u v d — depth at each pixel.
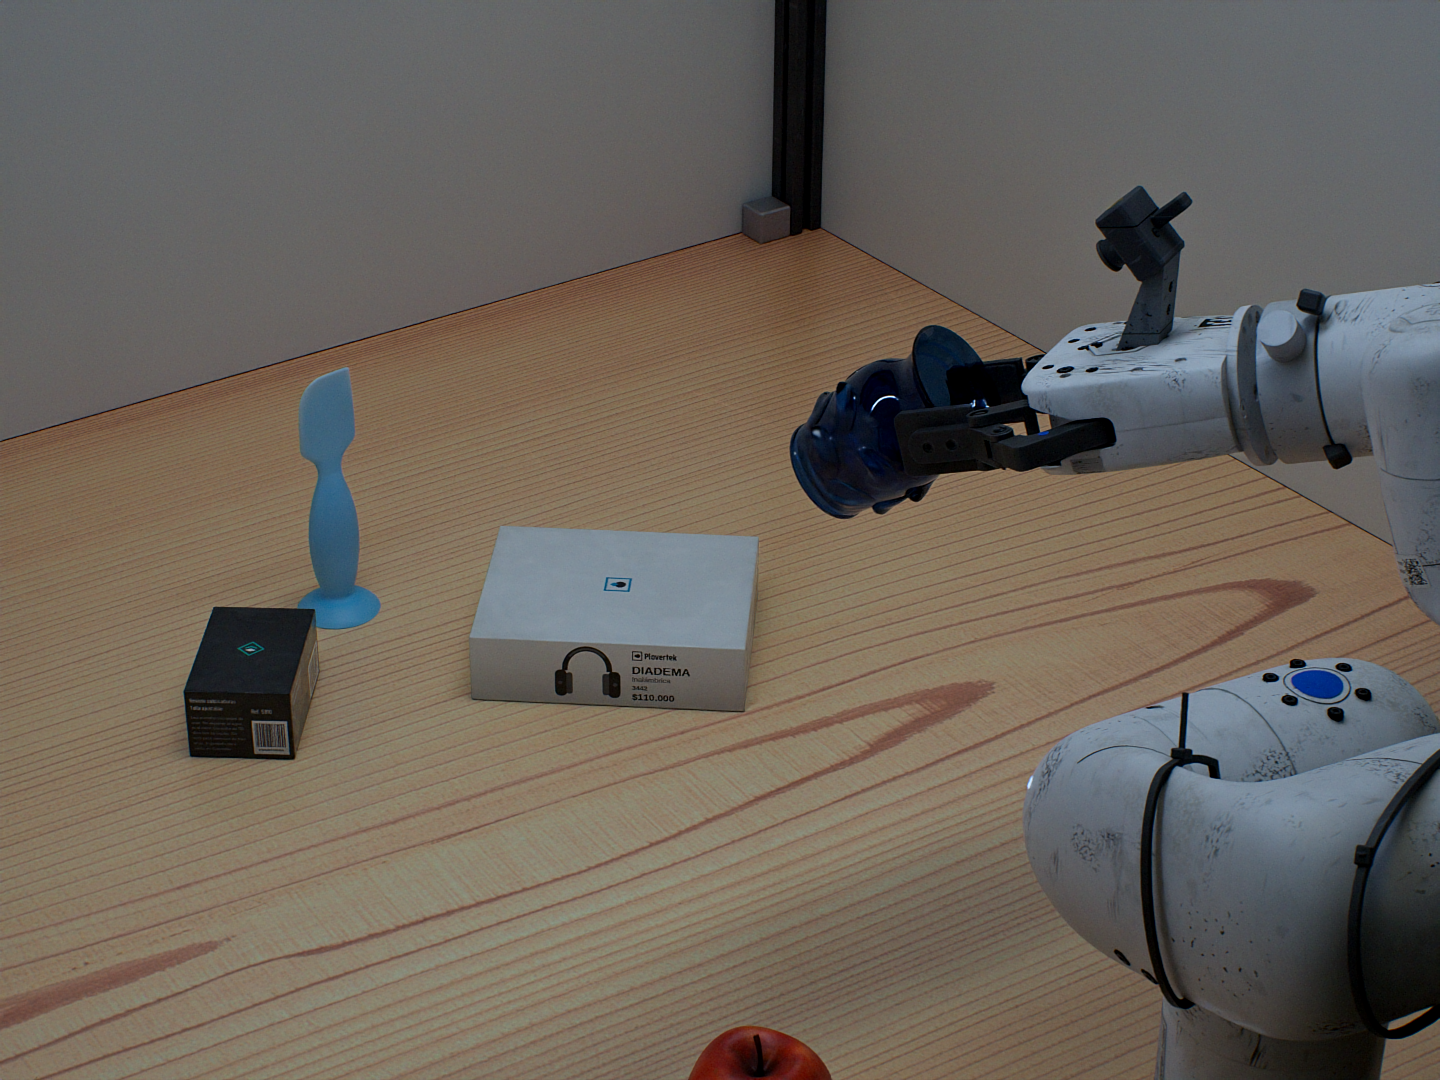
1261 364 1.320
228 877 1.604
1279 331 1.305
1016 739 1.728
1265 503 1.979
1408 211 1.832
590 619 1.756
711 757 1.709
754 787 1.683
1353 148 1.856
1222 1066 1.217
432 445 2.043
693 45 2.255
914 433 1.391
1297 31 1.867
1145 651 1.814
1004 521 1.955
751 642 1.802
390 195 2.148
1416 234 1.832
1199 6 1.935
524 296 2.256
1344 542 1.934
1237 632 1.834
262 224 2.094
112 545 1.918
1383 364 1.217
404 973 1.532
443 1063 1.470
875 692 1.771
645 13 2.216
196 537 1.928
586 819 1.654
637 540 1.839
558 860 1.620
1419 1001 1.045
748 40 2.285
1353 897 1.010
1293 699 1.156
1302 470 1.981
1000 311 2.207
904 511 1.966
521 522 1.949
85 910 1.577
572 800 1.670
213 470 2.009
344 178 2.119
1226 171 1.959
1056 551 1.921
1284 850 1.028
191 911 1.577
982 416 1.371
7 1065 1.466
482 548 1.919
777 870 1.613
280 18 2.033
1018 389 1.446
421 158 2.151
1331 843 1.025
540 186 2.226
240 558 1.905
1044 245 2.141
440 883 1.601
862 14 2.244
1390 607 1.862
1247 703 1.155
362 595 1.848
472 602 1.859
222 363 2.124
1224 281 1.991
